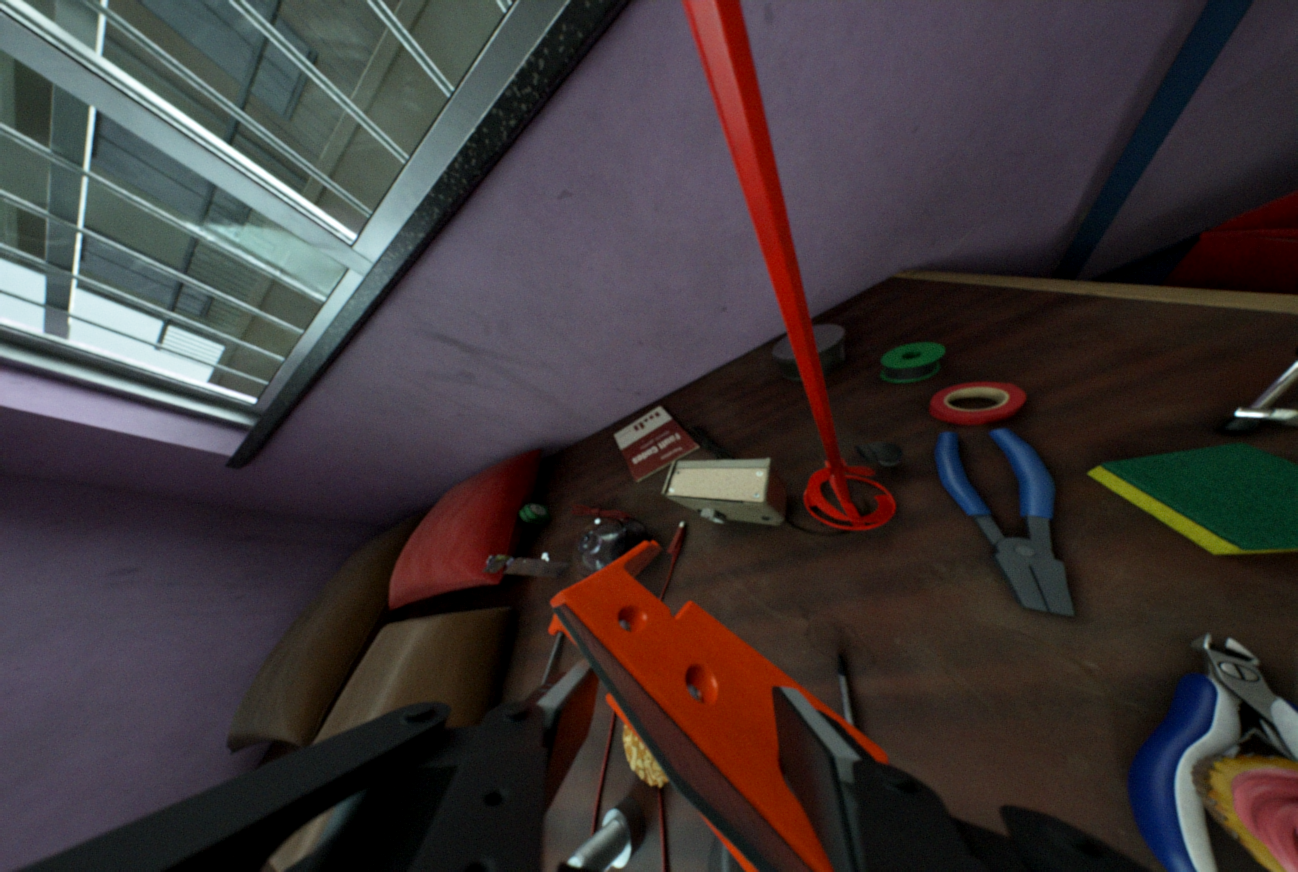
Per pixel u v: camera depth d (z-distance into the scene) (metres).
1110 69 0.312
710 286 0.453
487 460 0.767
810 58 0.278
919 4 0.261
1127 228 0.466
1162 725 0.135
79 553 0.588
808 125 0.317
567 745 0.064
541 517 0.550
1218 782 0.109
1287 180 0.437
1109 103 0.335
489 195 0.329
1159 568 0.167
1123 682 0.151
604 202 0.348
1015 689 0.167
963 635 0.190
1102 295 0.277
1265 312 0.209
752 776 0.066
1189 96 0.278
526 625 0.419
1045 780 0.146
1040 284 0.318
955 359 0.317
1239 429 0.177
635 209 0.358
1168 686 0.144
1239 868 0.114
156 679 0.570
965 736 0.166
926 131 0.334
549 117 0.287
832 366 0.396
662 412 0.583
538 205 0.342
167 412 0.590
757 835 0.055
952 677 0.182
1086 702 0.153
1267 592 0.146
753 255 0.423
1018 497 0.219
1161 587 0.162
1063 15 0.277
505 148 0.295
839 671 0.207
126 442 0.554
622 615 0.105
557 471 0.693
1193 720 0.130
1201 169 0.408
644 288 0.442
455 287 0.405
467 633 0.382
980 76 0.303
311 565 0.833
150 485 0.668
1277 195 0.454
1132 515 0.184
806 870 0.055
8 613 0.508
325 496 0.807
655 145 0.313
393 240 0.336
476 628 0.389
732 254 0.418
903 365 0.315
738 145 0.058
